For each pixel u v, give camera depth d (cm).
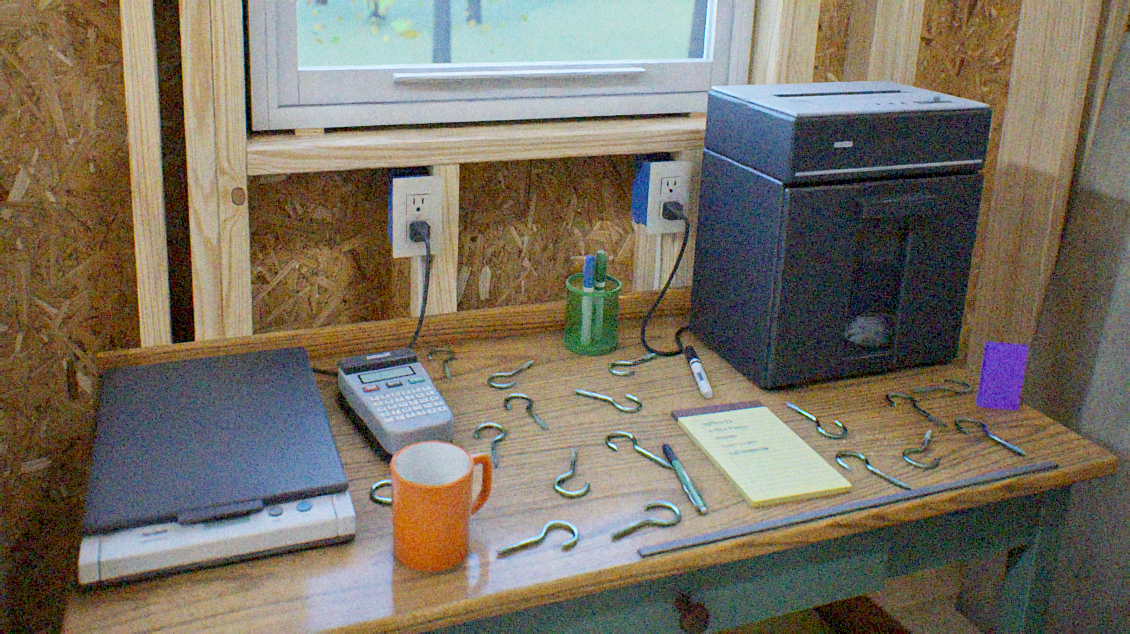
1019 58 182.7
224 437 103.9
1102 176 173.8
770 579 101.6
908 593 192.2
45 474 139.2
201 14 118.7
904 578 196.7
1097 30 175.1
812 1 149.0
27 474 138.3
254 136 131.4
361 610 84.9
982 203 190.4
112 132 131.6
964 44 179.5
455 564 90.8
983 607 187.3
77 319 135.7
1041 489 110.3
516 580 89.5
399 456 92.9
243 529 90.6
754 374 128.9
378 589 87.7
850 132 121.3
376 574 89.7
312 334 131.2
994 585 185.6
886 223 126.6
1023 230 183.7
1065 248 179.1
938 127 126.1
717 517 100.0
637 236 163.4
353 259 147.8
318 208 144.0
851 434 117.5
